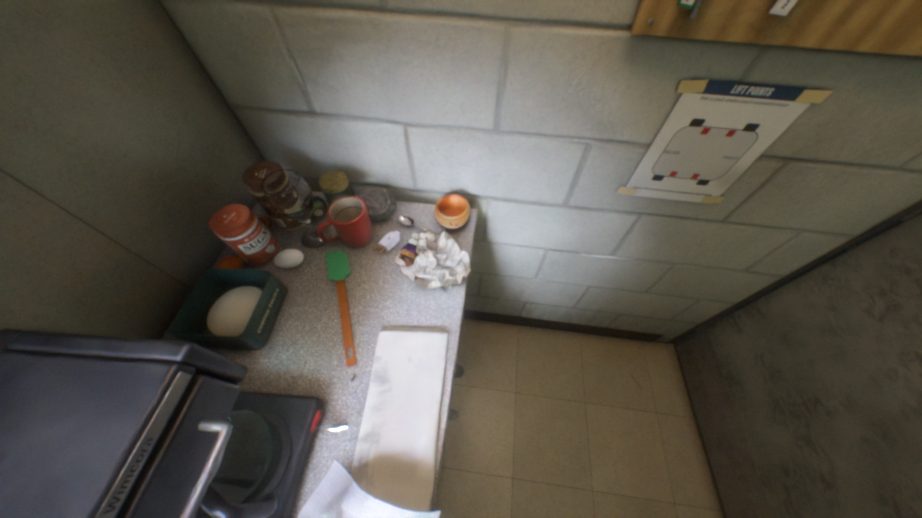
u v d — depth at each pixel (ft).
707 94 1.766
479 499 3.739
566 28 1.610
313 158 2.583
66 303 1.501
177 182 1.962
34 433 0.749
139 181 1.750
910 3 1.323
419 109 2.088
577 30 1.609
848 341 2.603
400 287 2.198
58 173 1.421
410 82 1.942
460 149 2.318
